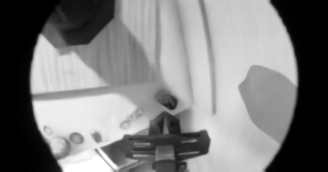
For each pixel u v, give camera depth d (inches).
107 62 11.20
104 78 11.46
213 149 18.53
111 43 10.88
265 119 5.23
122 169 22.83
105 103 12.62
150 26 11.95
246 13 7.10
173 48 14.25
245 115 10.61
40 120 9.52
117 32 10.82
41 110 9.45
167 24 13.14
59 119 10.65
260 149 9.40
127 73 12.31
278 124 4.50
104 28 10.21
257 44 7.38
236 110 11.61
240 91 6.78
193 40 12.92
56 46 8.39
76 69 10.06
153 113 15.49
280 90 4.49
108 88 12.37
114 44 11.02
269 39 6.34
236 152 13.18
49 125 10.16
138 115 14.42
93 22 9.33
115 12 10.17
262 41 6.91
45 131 9.99
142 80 13.19
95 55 10.54
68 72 9.77
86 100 11.64
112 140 14.07
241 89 6.65
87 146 12.81
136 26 11.39
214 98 14.00
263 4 5.58
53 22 5.81
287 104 4.12
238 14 7.75
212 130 17.12
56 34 8.09
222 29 9.81
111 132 13.75
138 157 7.77
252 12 6.63
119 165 22.63
